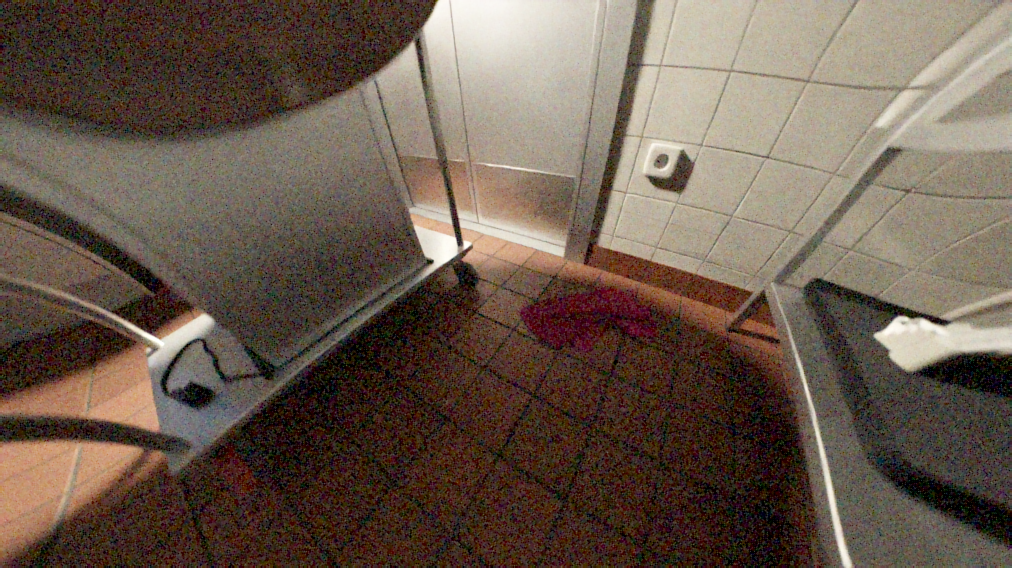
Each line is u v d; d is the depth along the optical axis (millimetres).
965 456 214
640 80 490
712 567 307
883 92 306
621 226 743
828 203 438
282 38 198
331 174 373
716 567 306
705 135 494
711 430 464
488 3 570
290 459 420
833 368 339
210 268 278
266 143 283
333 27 229
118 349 596
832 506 213
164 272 236
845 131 358
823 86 340
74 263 610
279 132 291
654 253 742
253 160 279
